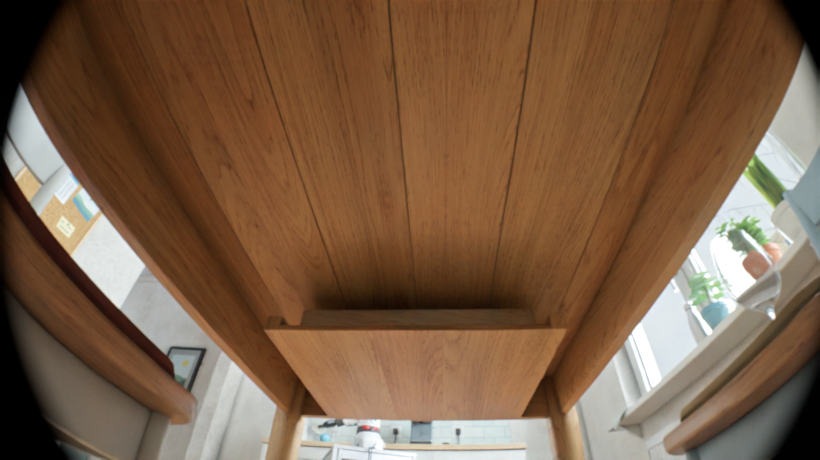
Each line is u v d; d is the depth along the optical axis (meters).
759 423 0.287
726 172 0.329
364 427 1.767
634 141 0.418
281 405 0.831
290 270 0.609
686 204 0.393
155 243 0.449
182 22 0.329
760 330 1.055
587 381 0.694
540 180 0.463
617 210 0.497
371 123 0.410
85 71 0.332
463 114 0.400
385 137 0.423
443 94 0.384
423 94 0.384
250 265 0.602
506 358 0.617
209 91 0.382
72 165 0.335
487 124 0.408
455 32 0.339
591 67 0.358
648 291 0.475
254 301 0.681
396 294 0.654
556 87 0.375
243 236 0.550
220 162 0.451
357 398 0.773
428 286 0.634
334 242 0.556
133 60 0.353
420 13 0.327
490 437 2.523
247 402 2.757
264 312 0.709
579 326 0.726
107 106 0.368
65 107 0.311
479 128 0.412
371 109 0.398
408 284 0.631
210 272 0.571
